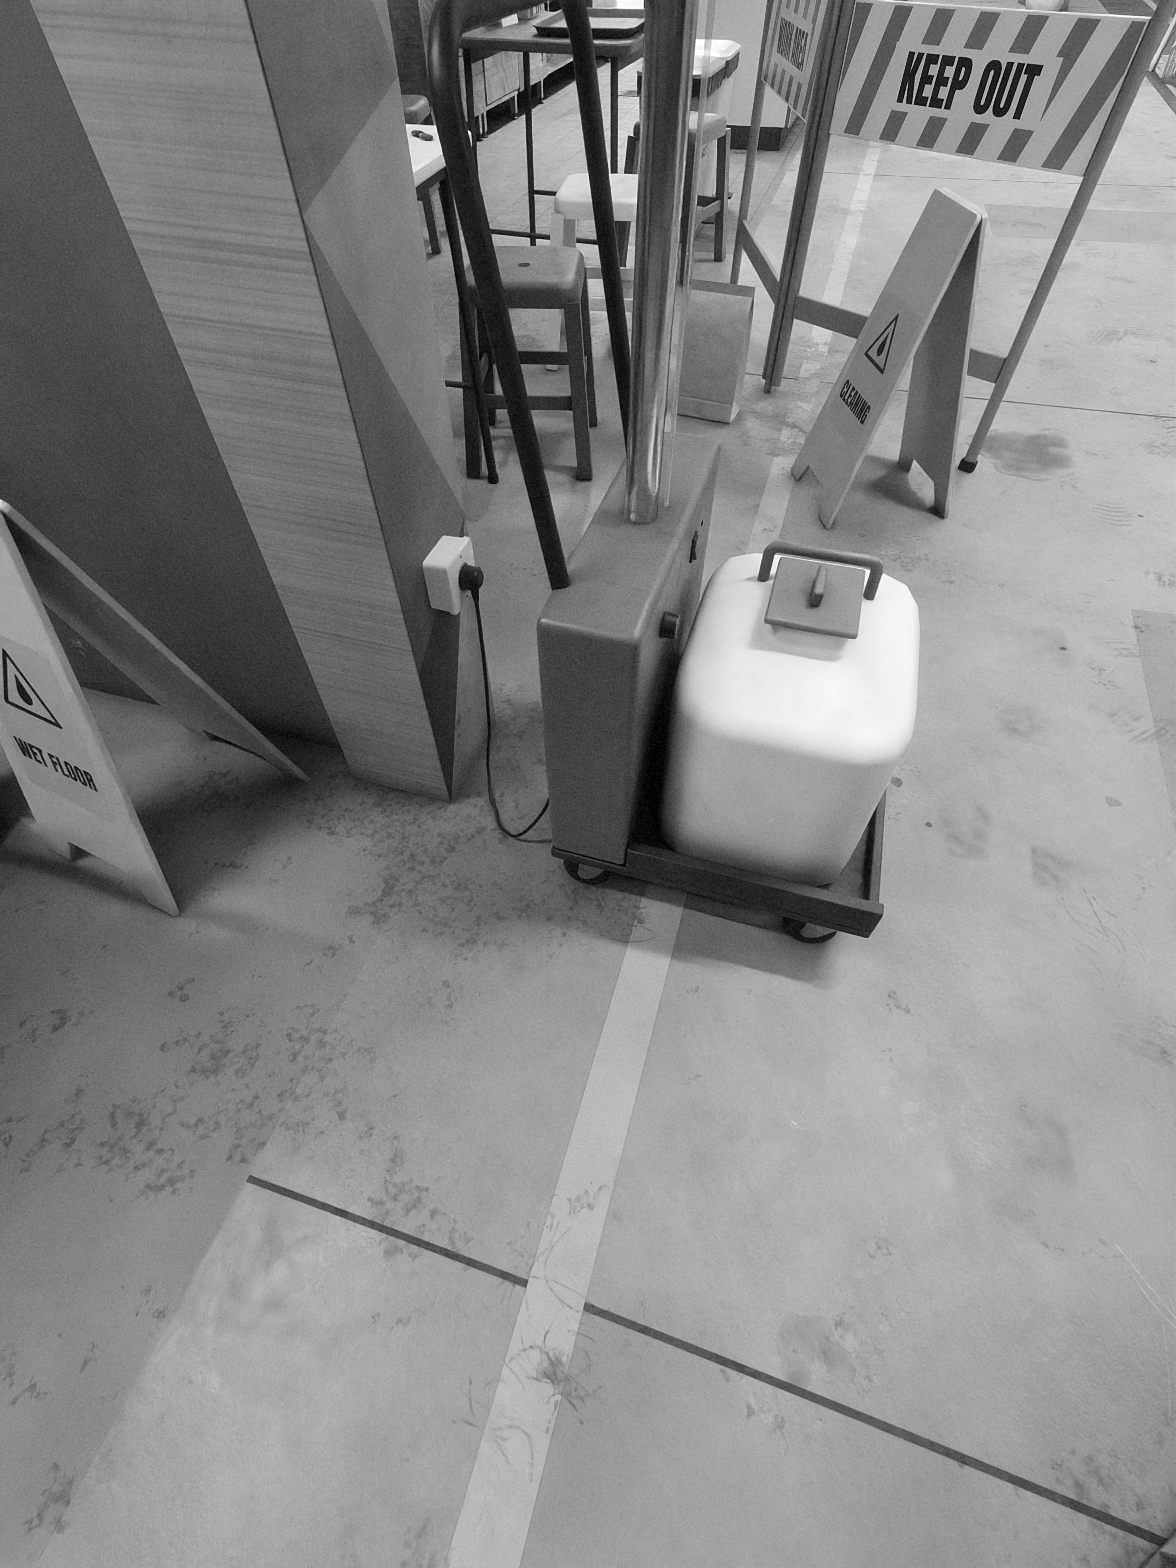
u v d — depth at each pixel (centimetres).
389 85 72.8
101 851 116.7
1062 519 188.2
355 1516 75.3
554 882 121.6
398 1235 90.2
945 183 383.1
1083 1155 95.4
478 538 185.9
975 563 176.9
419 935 115.7
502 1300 86.1
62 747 102.7
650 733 100.1
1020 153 161.5
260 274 70.3
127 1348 83.9
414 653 104.6
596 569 82.3
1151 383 235.6
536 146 445.3
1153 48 140.6
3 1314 86.1
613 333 88.8
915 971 111.2
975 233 146.6
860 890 106.2
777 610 88.0
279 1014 107.9
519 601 169.5
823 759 84.8
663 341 72.8
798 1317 84.9
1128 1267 87.9
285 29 59.5
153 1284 87.6
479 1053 103.9
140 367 89.2
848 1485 76.4
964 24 157.7
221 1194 93.3
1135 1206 91.8
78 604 99.9
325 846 126.6
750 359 252.6
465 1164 95.0
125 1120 99.0
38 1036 106.3
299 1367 82.6
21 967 113.1
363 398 79.6
